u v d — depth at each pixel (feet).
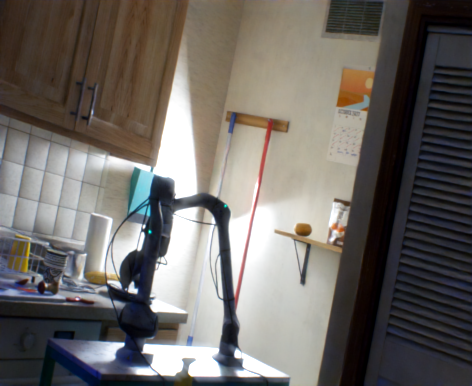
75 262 8.768
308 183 10.969
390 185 7.858
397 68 7.979
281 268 11.054
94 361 6.196
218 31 11.741
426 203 7.716
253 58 11.968
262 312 11.154
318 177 10.875
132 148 8.888
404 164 7.925
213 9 11.538
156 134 9.240
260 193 11.495
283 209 11.183
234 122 11.824
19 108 7.330
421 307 7.634
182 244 11.754
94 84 8.036
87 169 9.668
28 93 7.403
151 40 8.899
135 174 10.250
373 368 7.813
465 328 7.274
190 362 3.359
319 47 11.192
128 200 10.466
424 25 7.906
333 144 10.774
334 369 7.993
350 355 7.843
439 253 7.550
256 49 11.955
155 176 6.611
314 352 10.501
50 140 9.046
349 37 10.861
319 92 11.077
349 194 10.512
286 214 11.136
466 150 7.582
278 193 11.282
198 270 12.055
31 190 8.898
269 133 11.315
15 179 8.662
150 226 6.645
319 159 10.909
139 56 8.756
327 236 10.639
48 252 7.410
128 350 6.620
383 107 8.074
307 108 11.171
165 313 8.375
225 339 7.646
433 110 7.860
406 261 7.765
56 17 7.570
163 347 7.620
